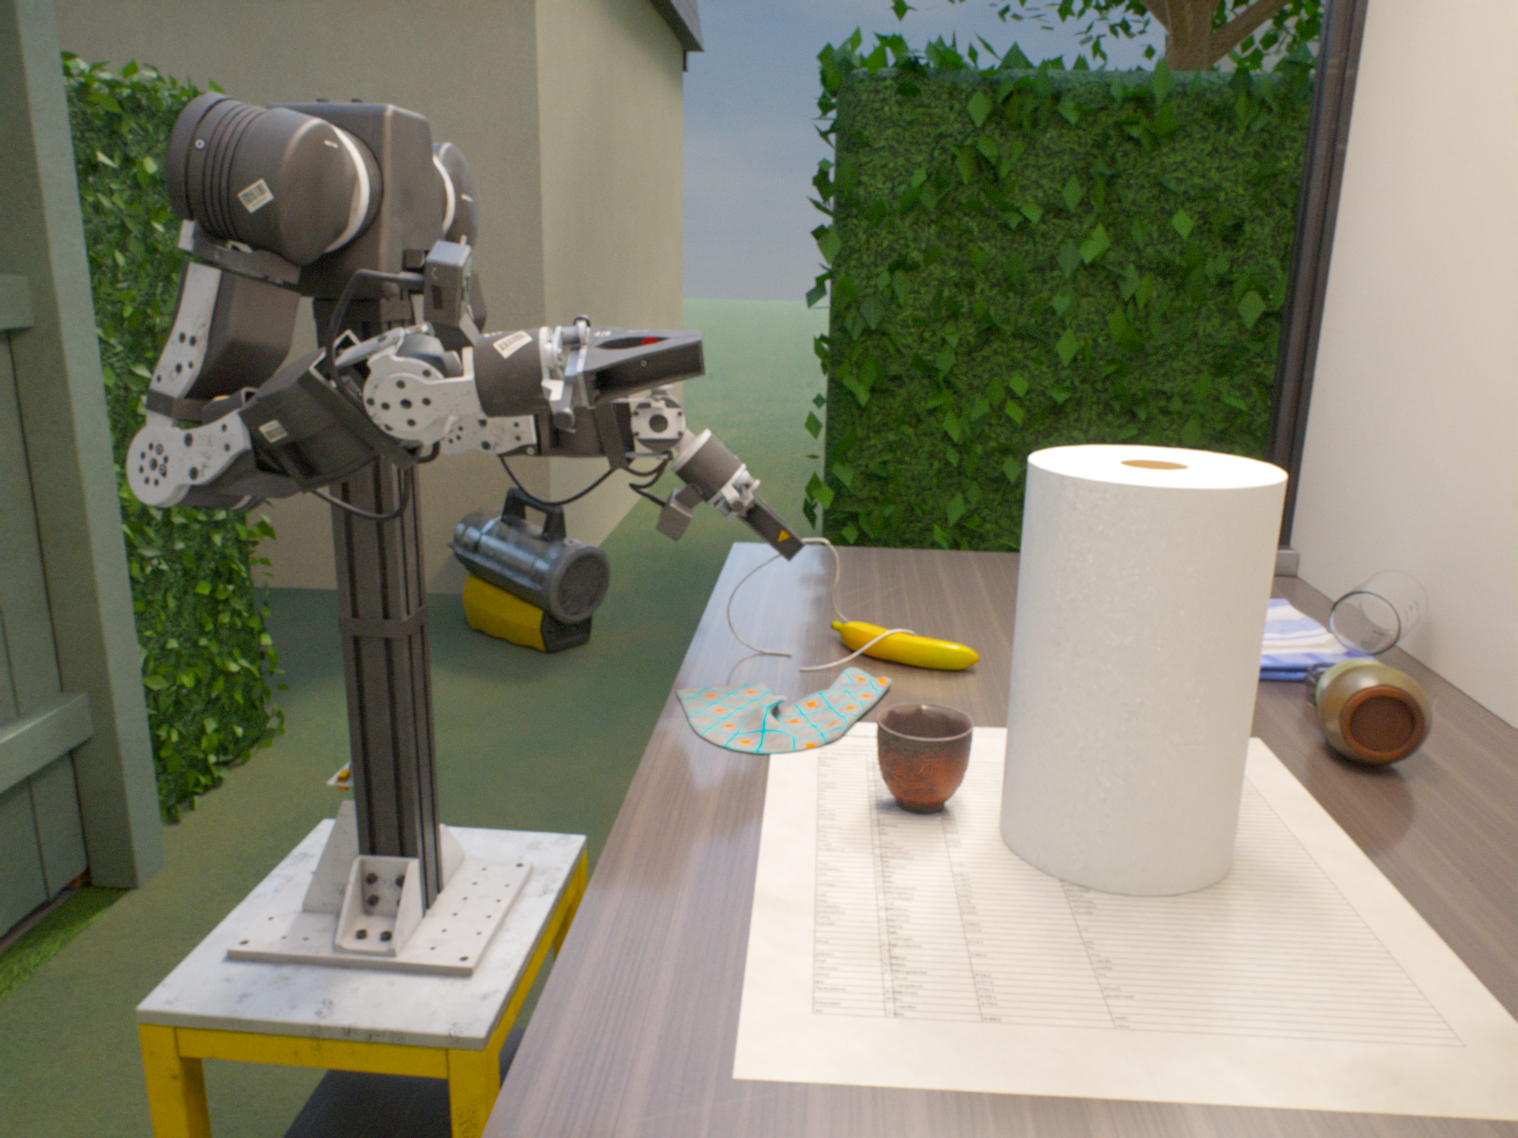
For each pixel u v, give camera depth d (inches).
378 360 29.29
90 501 75.43
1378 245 54.87
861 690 43.71
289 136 31.45
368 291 37.24
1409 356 51.42
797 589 58.65
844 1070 23.66
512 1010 42.46
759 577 60.75
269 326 33.38
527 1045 24.24
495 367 29.77
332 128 33.16
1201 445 106.59
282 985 41.52
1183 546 27.93
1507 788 37.41
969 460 106.84
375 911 44.87
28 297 71.45
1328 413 59.84
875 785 36.67
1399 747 37.80
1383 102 54.93
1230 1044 24.70
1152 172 100.69
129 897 81.32
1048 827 31.20
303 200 32.21
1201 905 30.10
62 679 78.43
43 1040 66.44
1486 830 34.53
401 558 41.48
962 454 108.26
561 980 26.45
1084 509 28.74
